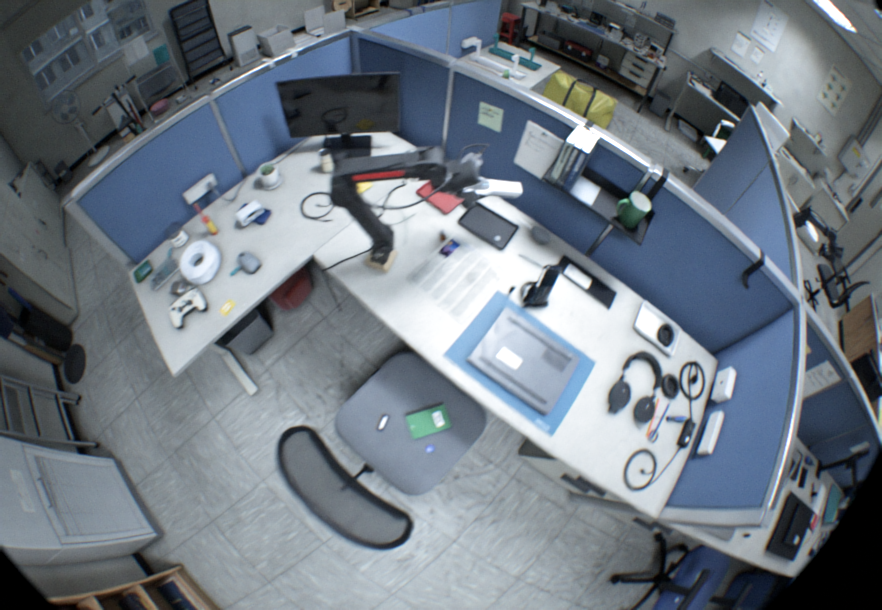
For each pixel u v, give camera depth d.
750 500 0.265
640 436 0.738
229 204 1.280
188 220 1.248
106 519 0.585
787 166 1.974
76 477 0.621
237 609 0.654
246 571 0.842
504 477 1.250
